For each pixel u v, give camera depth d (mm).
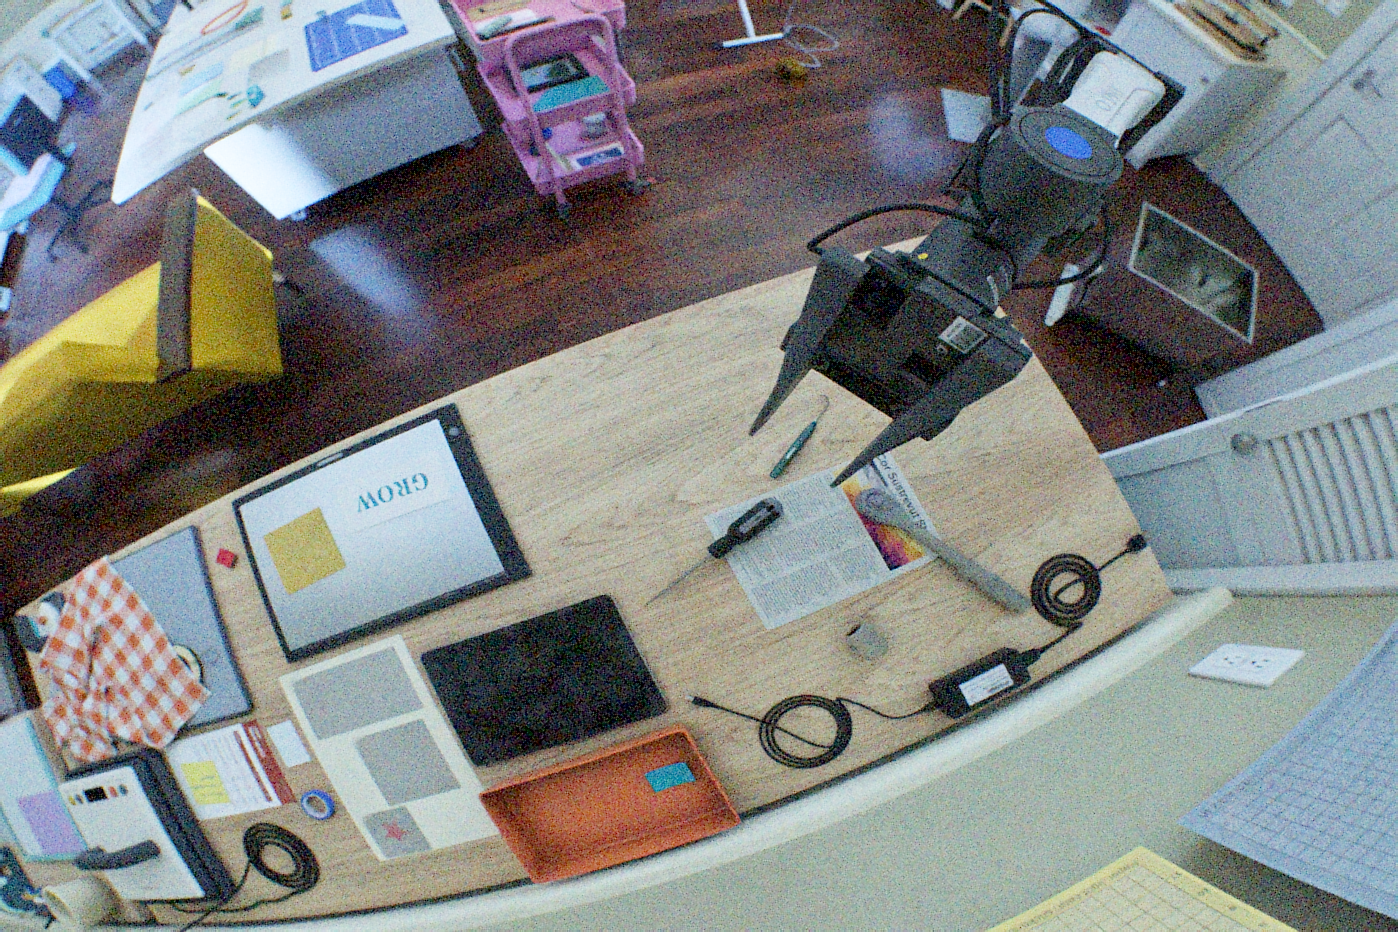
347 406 1622
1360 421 437
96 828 481
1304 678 359
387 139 1573
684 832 556
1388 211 1186
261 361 1309
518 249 1739
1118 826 330
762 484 669
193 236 1101
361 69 901
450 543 642
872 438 682
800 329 269
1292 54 1114
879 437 287
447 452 665
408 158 1702
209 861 522
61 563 1490
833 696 619
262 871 543
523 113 1364
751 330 710
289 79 895
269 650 617
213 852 541
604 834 577
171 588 619
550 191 1623
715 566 649
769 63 1957
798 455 677
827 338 278
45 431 831
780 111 1888
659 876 523
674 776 592
